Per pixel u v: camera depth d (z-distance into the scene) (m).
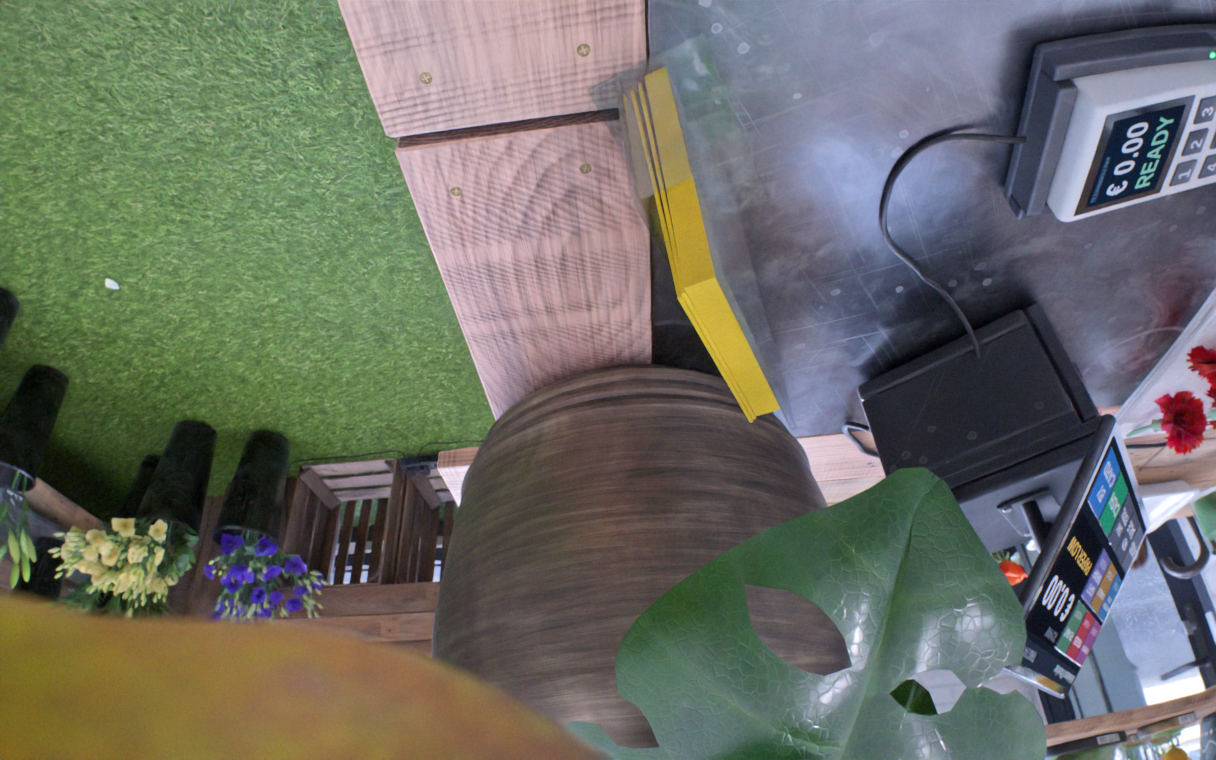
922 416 0.499
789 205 0.402
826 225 0.415
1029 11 0.298
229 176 1.401
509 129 0.361
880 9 0.302
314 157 1.385
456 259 0.431
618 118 0.354
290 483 2.473
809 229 0.418
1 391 1.995
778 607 0.370
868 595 0.209
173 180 1.409
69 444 2.268
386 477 2.491
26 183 1.365
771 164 0.377
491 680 0.379
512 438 0.480
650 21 0.308
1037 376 0.446
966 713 0.209
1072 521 0.360
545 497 0.422
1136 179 0.327
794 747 0.209
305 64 1.208
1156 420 0.590
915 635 0.208
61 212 1.455
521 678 0.366
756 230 0.418
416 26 0.307
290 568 1.945
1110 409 0.604
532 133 0.358
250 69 1.213
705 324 0.260
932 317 0.489
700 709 0.216
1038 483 0.434
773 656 0.212
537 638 0.372
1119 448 0.379
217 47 1.162
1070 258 0.439
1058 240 0.425
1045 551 0.361
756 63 0.326
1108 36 0.297
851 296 0.469
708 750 0.215
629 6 0.302
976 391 0.475
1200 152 0.315
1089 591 0.428
